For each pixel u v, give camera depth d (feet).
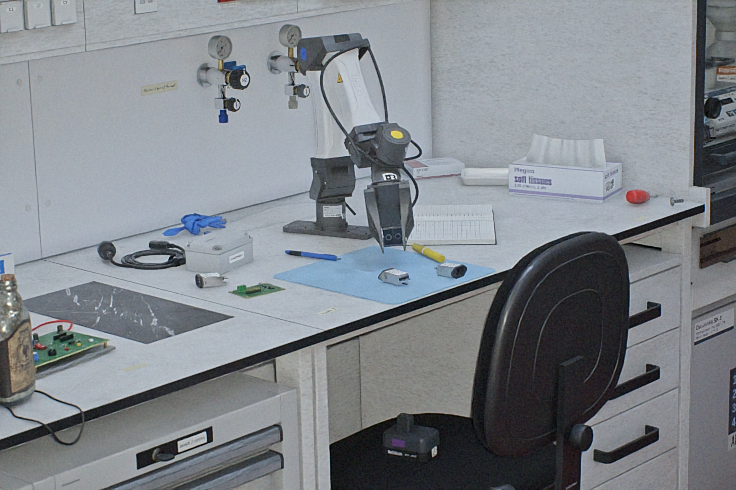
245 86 12.513
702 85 13.098
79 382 9.446
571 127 13.731
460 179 14.020
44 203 11.874
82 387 9.367
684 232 13.095
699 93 13.084
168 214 12.694
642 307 12.797
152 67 12.385
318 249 12.020
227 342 10.065
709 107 13.307
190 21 11.787
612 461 12.573
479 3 14.094
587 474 12.596
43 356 9.661
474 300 12.527
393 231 11.601
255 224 12.741
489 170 14.040
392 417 13.290
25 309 9.077
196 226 12.425
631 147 13.396
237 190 13.156
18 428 8.788
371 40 13.978
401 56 14.263
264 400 10.114
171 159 12.638
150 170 12.510
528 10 13.787
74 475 9.163
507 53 14.005
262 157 13.294
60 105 11.851
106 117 12.152
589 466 12.600
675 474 13.470
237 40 12.934
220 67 12.610
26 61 11.598
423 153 14.637
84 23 11.159
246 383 10.400
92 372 9.603
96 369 9.651
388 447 11.332
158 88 12.451
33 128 11.719
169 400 10.143
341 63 11.877
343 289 11.024
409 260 11.654
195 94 12.713
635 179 13.428
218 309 10.701
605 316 10.823
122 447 9.438
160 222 12.650
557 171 13.236
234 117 13.025
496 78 14.126
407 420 11.316
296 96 13.461
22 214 11.755
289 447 10.319
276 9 12.346
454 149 14.559
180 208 12.769
